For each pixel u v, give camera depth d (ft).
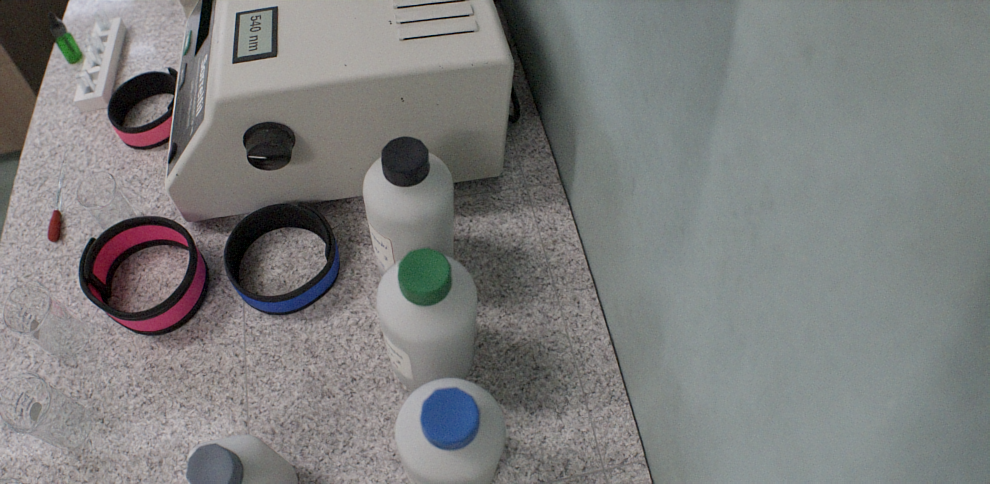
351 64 1.685
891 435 0.737
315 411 1.772
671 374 1.495
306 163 1.918
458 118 1.878
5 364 1.790
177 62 2.504
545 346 1.896
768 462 1.071
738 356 1.154
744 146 1.036
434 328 1.430
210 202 1.983
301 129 1.784
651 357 1.616
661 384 1.567
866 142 0.733
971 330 0.591
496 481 1.683
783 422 1.012
